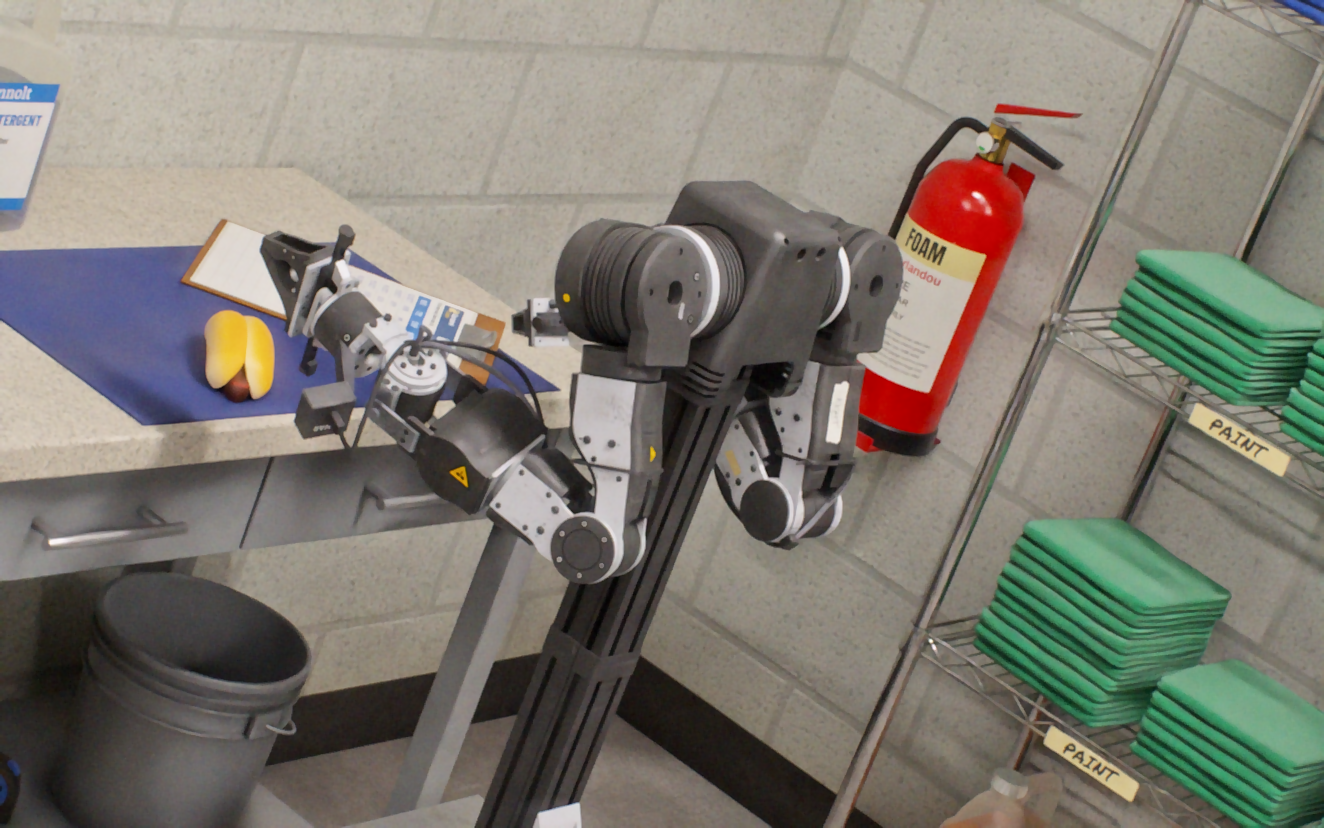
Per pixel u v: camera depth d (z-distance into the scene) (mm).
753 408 3093
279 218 3617
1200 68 4242
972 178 4285
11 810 3570
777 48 4424
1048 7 4370
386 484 3321
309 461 3208
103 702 3580
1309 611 4193
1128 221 4317
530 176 4152
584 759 3065
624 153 4279
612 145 4251
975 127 4324
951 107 4469
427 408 2848
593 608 2997
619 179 4299
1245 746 3799
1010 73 4410
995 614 3999
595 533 2770
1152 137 4289
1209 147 4240
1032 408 4420
